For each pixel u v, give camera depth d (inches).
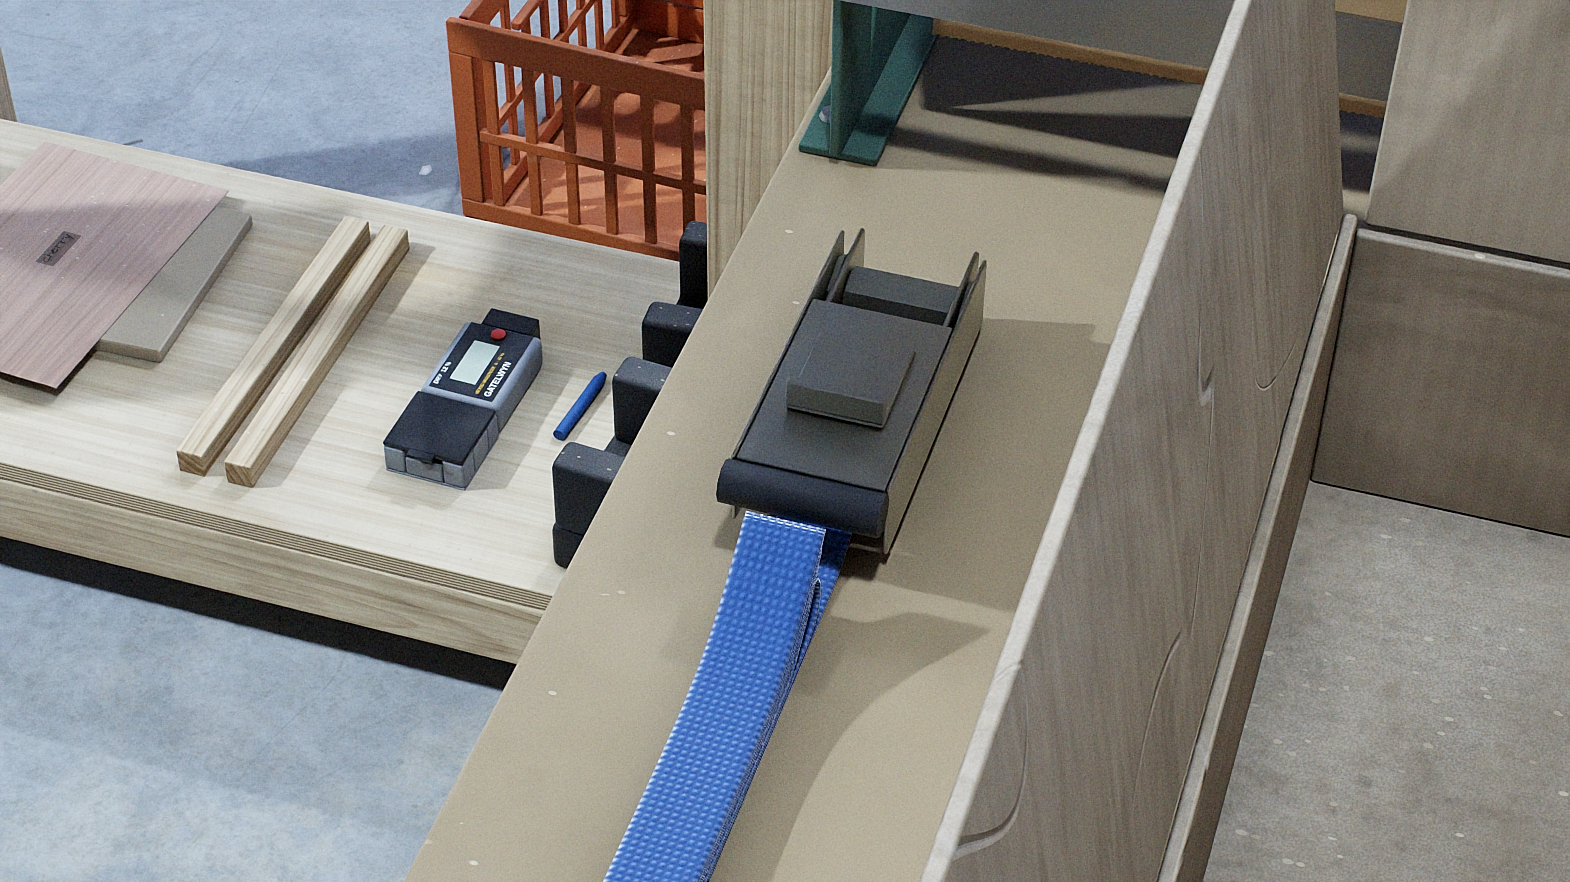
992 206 40.05
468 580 76.51
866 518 33.60
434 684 80.82
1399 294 33.11
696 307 82.06
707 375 37.43
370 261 84.77
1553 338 32.83
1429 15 31.29
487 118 90.93
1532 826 31.44
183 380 82.04
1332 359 34.11
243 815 77.32
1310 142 30.18
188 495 78.56
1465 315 33.01
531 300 84.68
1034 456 36.30
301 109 100.82
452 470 78.30
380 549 77.04
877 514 33.57
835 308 36.37
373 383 81.96
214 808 77.49
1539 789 31.83
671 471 36.09
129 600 83.22
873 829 31.85
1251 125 26.96
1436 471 34.69
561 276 85.50
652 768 32.49
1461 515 35.03
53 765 78.60
